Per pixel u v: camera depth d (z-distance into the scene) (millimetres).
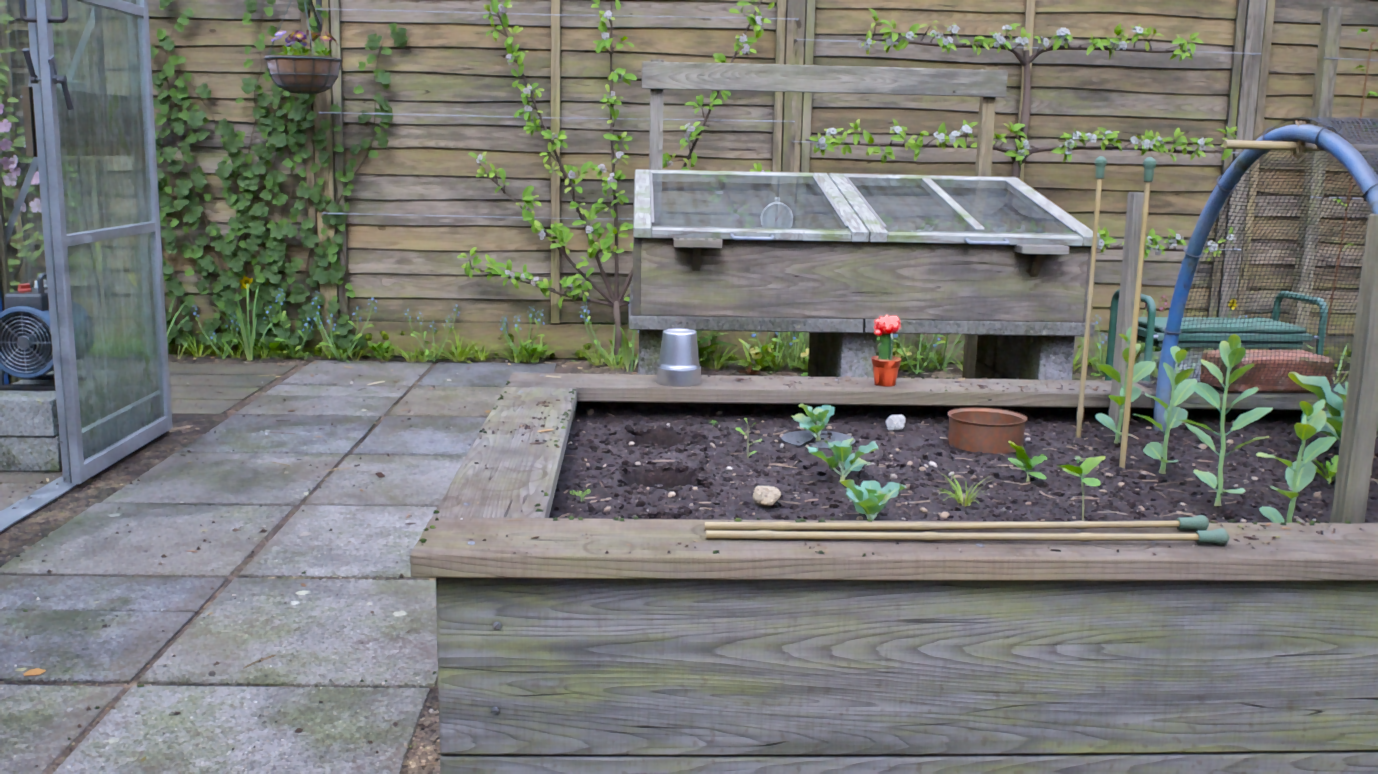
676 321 3384
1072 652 1335
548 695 1322
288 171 4940
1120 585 1321
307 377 4624
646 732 1335
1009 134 4884
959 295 3408
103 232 3195
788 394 2178
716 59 4784
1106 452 2002
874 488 1587
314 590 2415
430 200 4991
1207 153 5062
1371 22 4974
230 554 2620
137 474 3245
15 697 1920
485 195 4988
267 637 2179
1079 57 4963
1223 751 1366
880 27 4913
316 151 4904
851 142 4897
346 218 4987
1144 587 1323
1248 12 4929
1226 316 5173
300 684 2001
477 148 4949
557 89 4898
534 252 5047
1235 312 5182
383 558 2617
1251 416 1678
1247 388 2222
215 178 4940
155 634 2179
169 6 4799
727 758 1347
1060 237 3362
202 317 5042
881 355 2233
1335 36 4765
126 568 2516
